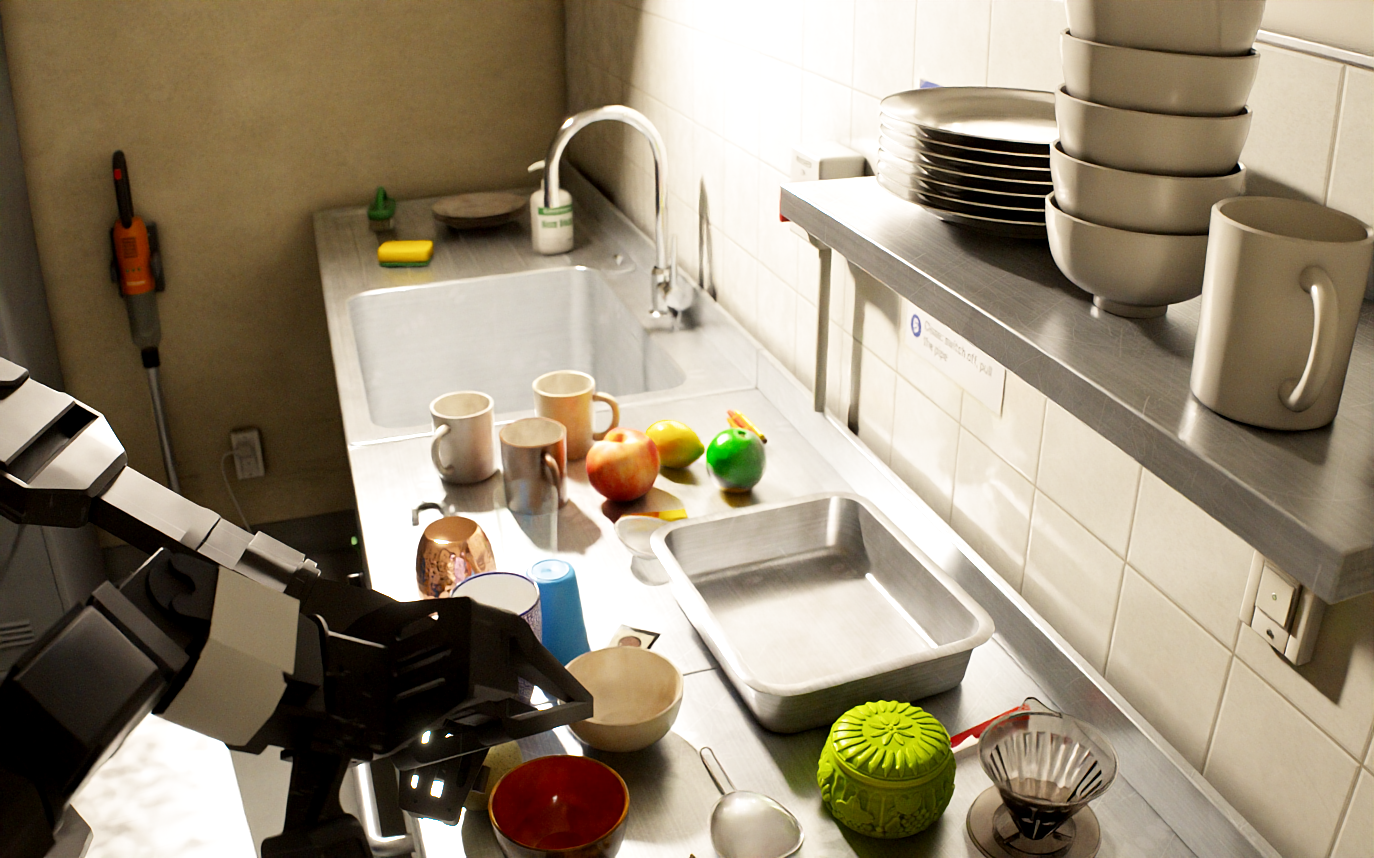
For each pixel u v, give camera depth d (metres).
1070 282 0.747
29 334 2.424
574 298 2.365
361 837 0.459
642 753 1.079
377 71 2.706
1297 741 0.850
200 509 0.727
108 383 2.767
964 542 1.289
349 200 2.802
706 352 1.942
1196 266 0.644
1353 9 0.716
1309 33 0.758
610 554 1.389
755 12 1.681
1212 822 0.915
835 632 1.246
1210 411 0.572
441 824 0.992
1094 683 1.064
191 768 0.993
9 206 2.344
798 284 1.676
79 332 2.696
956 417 1.305
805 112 1.570
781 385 1.714
